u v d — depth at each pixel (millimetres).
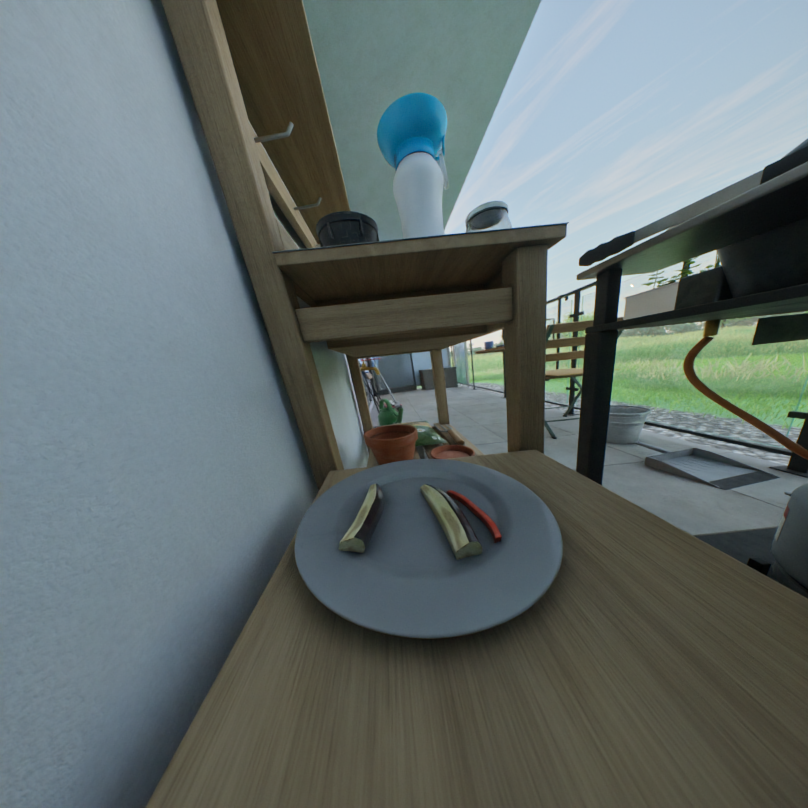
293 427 391
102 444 136
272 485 300
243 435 261
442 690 112
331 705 110
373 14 1204
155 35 239
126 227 173
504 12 1244
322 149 475
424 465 332
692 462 932
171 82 250
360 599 147
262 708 112
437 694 110
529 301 335
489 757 92
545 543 175
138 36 217
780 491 721
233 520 224
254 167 288
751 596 138
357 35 1273
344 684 117
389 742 98
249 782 91
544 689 108
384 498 259
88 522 124
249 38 311
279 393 364
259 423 296
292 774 92
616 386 3207
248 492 253
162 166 217
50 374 120
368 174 2189
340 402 776
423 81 1511
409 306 341
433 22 1254
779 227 247
